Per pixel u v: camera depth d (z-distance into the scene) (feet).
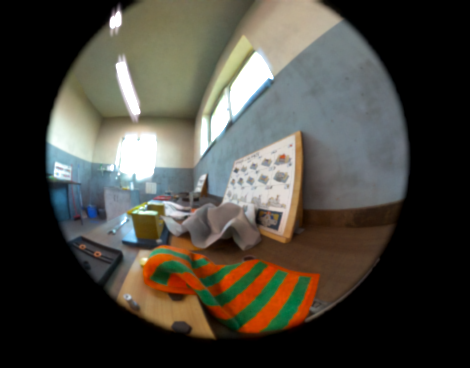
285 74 1.054
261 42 1.341
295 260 0.354
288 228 0.646
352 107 0.418
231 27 2.456
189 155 9.363
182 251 0.375
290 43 0.796
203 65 4.687
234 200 1.588
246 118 1.978
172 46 3.009
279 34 0.888
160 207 1.065
